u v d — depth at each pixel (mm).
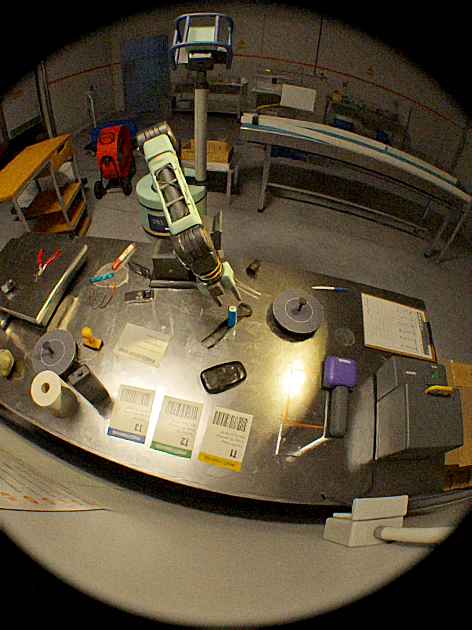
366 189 3255
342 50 3240
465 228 3143
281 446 624
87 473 642
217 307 870
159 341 788
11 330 769
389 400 621
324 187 3113
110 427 630
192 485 501
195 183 1185
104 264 960
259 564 186
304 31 3104
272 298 901
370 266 2302
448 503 847
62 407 592
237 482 576
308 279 960
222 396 705
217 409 682
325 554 232
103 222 2489
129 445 610
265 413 682
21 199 2314
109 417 647
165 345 781
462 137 3217
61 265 851
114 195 2795
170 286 899
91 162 3434
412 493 526
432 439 474
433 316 2009
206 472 587
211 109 4574
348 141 2069
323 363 550
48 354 691
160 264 849
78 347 758
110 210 2613
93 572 86
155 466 586
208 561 176
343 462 602
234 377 721
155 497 688
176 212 603
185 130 4207
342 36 2957
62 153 1653
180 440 629
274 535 386
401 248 2528
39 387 568
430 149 4297
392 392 617
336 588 112
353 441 635
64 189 2054
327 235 2508
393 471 575
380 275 2245
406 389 555
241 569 165
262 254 2282
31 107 3399
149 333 801
